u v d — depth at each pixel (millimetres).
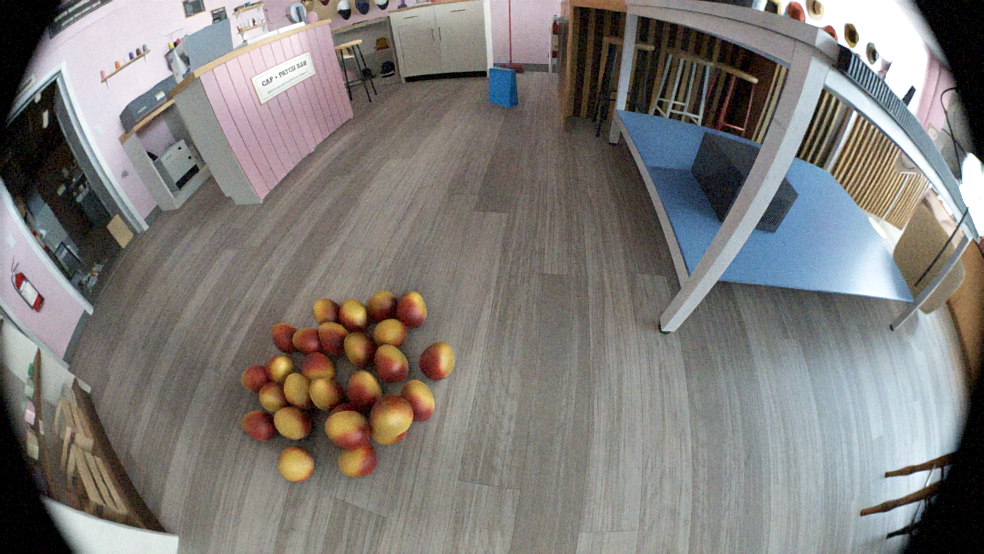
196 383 713
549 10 2245
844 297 738
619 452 593
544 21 2352
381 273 1016
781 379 614
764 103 1124
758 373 649
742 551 323
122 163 1159
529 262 1008
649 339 785
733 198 684
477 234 1114
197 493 449
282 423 574
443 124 1857
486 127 1770
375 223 1202
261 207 1417
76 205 2020
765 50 269
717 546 363
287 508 498
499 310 891
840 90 173
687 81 1435
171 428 574
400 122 1969
